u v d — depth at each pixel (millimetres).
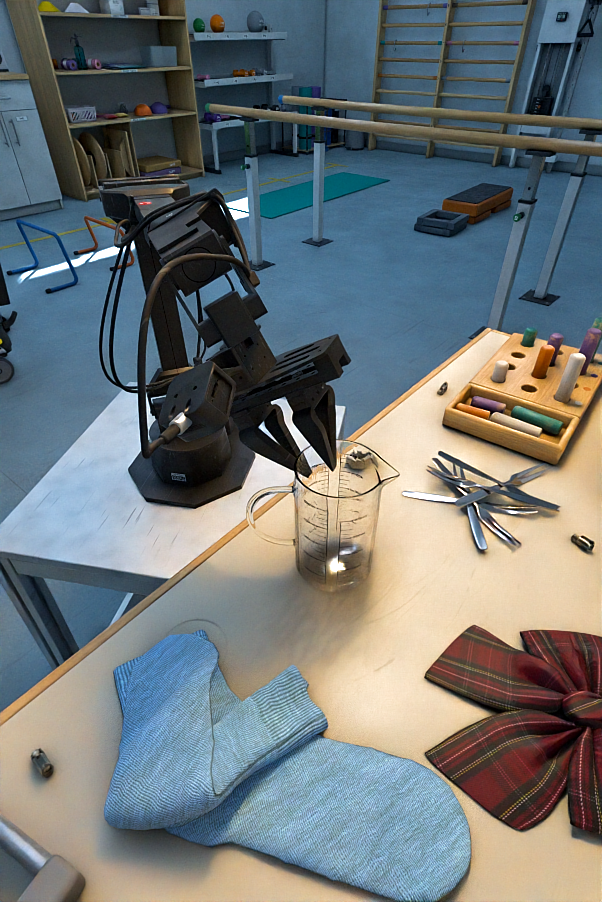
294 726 390
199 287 407
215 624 480
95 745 401
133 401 1064
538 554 545
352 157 6283
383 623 481
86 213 4337
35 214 4293
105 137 4853
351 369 2352
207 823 355
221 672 440
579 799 362
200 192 461
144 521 802
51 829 360
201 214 441
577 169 2560
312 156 6335
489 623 482
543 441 646
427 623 481
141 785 351
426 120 6184
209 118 5407
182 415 348
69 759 393
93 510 821
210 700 391
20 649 1284
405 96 6209
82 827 361
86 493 851
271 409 482
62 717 417
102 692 432
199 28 5005
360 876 334
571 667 430
